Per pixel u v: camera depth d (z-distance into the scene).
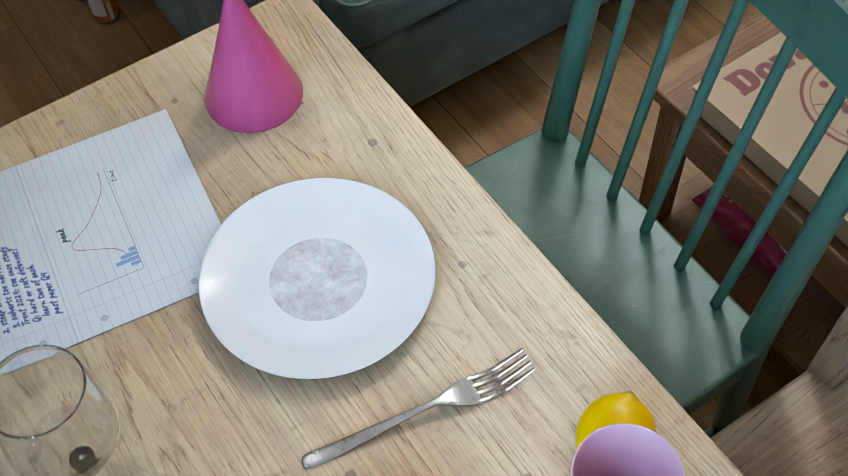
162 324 0.913
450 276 0.933
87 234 0.967
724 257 1.670
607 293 1.263
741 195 1.480
